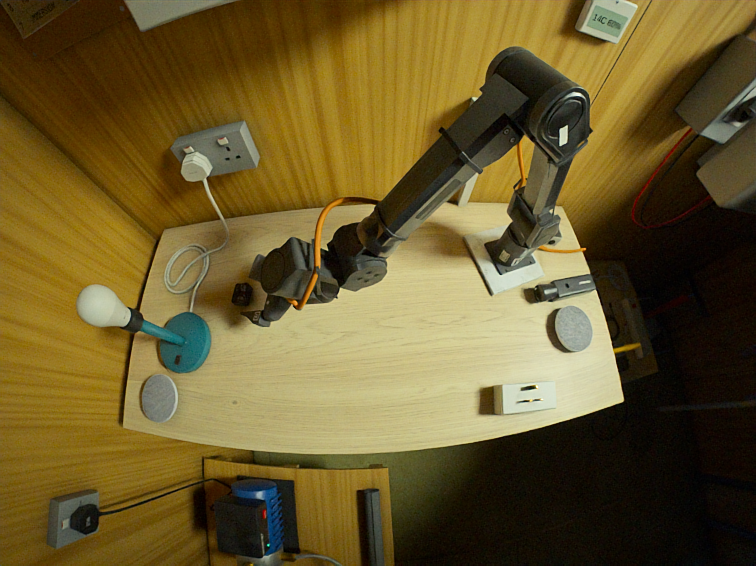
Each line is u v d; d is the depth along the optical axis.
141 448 0.475
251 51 0.267
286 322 0.493
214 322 0.491
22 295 0.249
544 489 1.000
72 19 0.144
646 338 0.751
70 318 0.346
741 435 0.711
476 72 0.320
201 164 0.381
